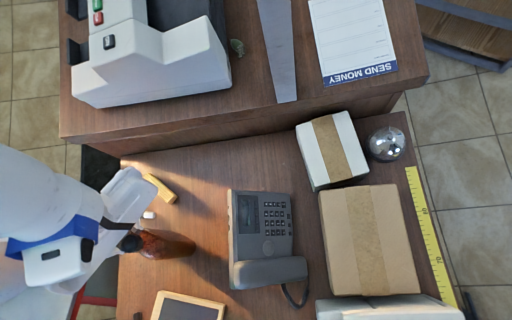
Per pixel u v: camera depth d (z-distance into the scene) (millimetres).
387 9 656
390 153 698
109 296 1242
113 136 716
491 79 1543
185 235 762
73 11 679
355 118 773
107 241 514
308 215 729
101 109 702
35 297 869
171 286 738
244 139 798
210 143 809
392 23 647
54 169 1775
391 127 709
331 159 671
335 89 633
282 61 501
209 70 588
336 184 693
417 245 683
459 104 1537
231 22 706
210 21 560
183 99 679
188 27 553
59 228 397
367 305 579
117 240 532
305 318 681
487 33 1531
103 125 692
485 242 1388
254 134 796
